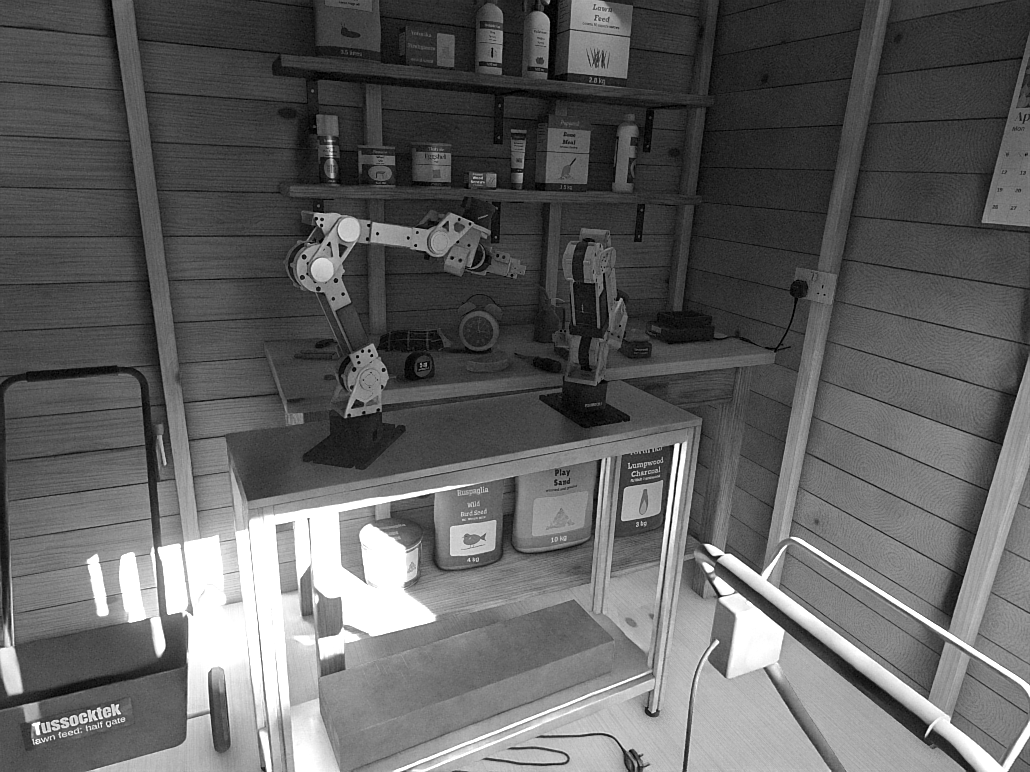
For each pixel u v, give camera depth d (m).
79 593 2.017
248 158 1.848
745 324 2.287
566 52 1.930
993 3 1.499
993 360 1.568
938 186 1.646
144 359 1.895
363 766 1.472
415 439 1.381
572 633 1.767
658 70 2.271
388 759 1.492
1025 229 1.481
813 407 2.058
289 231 1.949
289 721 1.273
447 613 1.913
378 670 1.612
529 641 1.731
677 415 1.578
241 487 1.169
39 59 1.603
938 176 1.643
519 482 2.145
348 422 1.283
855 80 1.775
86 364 1.840
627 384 1.794
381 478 1.211
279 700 1.257
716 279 2.395
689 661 2.046
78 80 1.645
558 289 2.370
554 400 1.616
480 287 2.247
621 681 1.748
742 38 2.175
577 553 2.230
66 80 1.636
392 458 1.288
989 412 1.588
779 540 2.186
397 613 1.898
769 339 2.194
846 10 1.826
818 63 1.923
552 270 2.289
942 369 1.681
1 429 1.648
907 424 1.781
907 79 1.691
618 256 2.430
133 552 2.046
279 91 1.829
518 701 1.644
